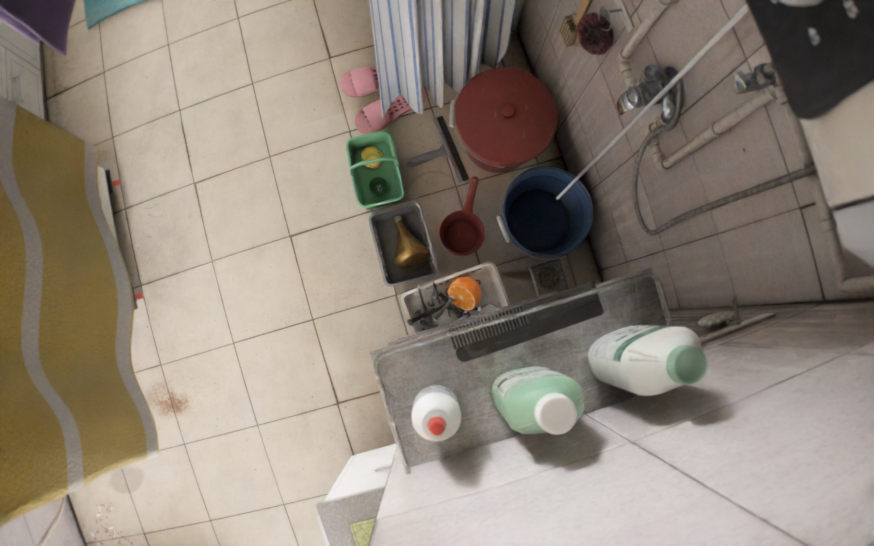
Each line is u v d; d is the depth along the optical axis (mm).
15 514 323
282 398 2224
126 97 2273
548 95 1964
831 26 202
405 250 2124
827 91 222
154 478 2212
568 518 416
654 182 1496
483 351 730
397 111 2265
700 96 1119
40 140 481
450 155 2246
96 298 526
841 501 277
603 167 1847
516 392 582
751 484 354
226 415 2222
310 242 2247
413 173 2256
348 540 1513
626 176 1679
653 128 1303
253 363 2229
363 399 2224
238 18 2286
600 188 1943
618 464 501
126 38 2284
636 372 570
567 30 1636
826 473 319
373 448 2217
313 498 2209
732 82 984
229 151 2261
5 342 380
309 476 2213
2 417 336
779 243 997
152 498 2209
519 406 571
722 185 1150
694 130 1194
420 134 2261
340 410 2222
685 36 1088
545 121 1954
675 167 1346
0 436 327
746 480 364
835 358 556
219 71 2275
